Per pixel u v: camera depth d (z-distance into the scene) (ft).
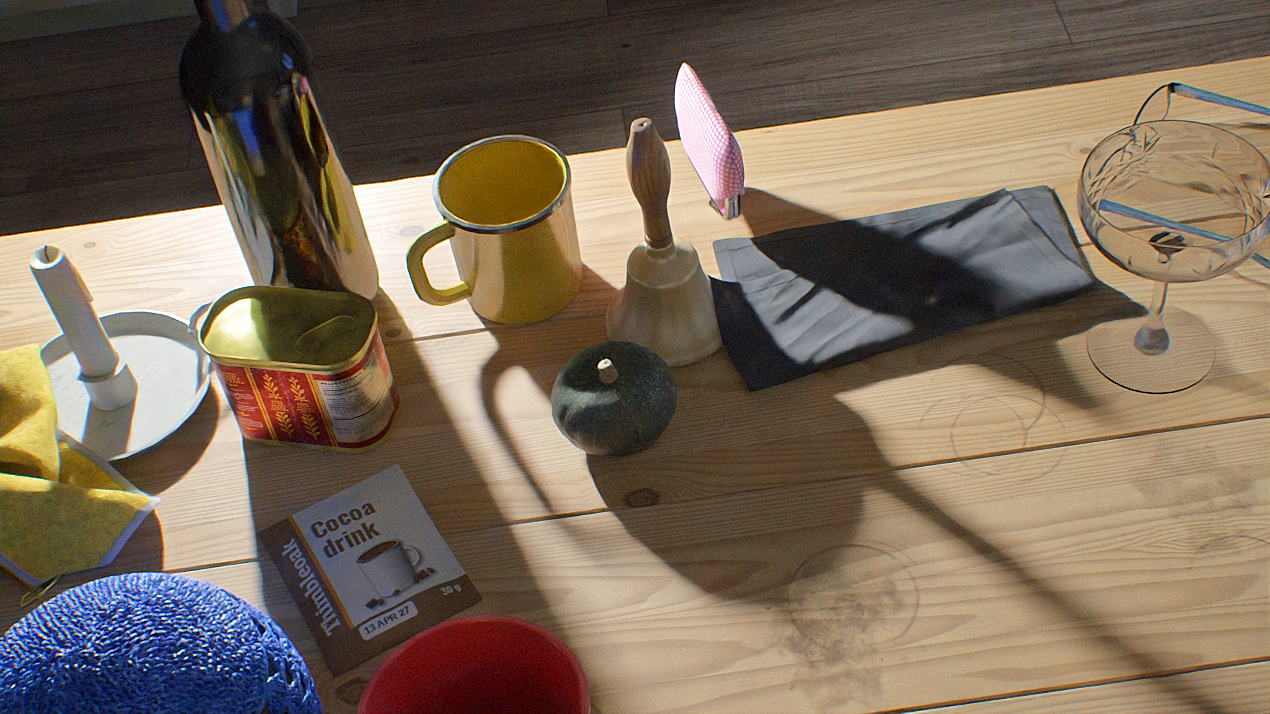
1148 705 2.910
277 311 3.353
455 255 3.559
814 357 3.455
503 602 3.172
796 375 3.444
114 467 3.478
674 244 3.449
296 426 3.402
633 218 3.819
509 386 3.523
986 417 3.353
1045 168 3.801
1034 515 3.189
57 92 8.326
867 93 7.758
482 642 2.802
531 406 3.482
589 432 3.278
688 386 3.478
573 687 2.714
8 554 3.286
